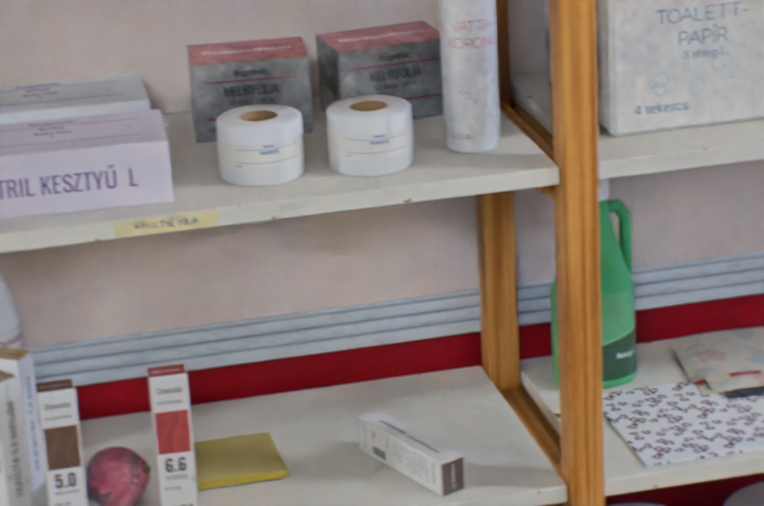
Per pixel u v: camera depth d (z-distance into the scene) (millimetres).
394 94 2635
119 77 2633
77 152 2377
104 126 2449
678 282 2974
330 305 2882
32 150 2379
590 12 2402
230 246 2826
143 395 2863
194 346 2847
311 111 2611
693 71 2539
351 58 2604
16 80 2697
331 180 2454
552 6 2416
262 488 2622
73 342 2816
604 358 2822
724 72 2548
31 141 2410
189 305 2839
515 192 2891
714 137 2530
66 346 2809
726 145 2501
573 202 2468
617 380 2838
